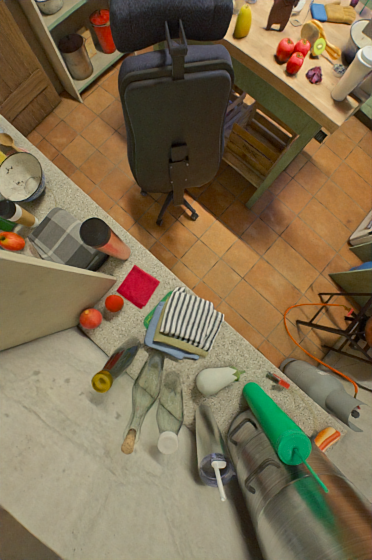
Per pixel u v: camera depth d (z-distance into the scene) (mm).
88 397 351
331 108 598
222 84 435
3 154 528
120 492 244
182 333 488
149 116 493
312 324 1221
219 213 1445
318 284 1415
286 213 1447
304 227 1441
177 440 290
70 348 430
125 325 524
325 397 938
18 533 138
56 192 546
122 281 531
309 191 1459
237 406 511
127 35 368
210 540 263
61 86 1475
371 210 1395
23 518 150
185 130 562
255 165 1232
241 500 402
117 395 417
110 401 387
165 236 1434
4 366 273
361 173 1470
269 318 1398
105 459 272
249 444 398
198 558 227
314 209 1450
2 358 280
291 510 246
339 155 1479
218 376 458
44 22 956
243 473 365
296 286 1413
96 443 285
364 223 1353
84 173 1463
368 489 671
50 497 181
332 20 614
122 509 224
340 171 1470
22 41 1035
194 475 376
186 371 516
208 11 347
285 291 1411
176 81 413
